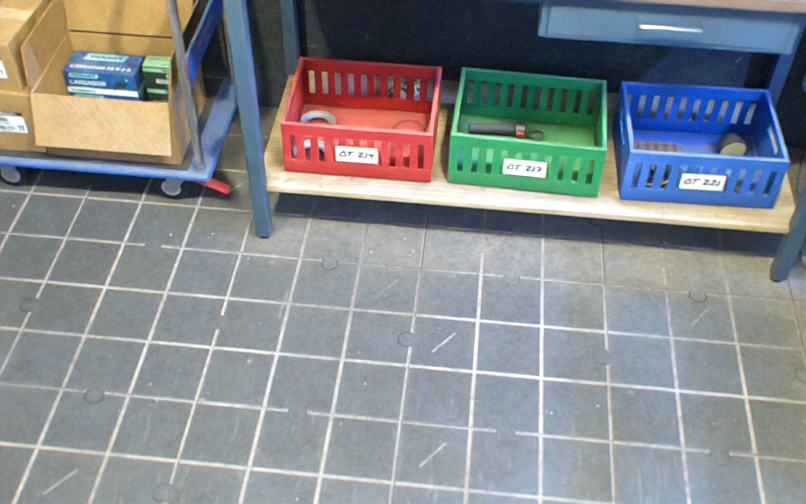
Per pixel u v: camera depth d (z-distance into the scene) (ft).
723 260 8.909
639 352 8.161
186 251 8.903
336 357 8.088
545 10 6.978
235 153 9.851
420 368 8.020
